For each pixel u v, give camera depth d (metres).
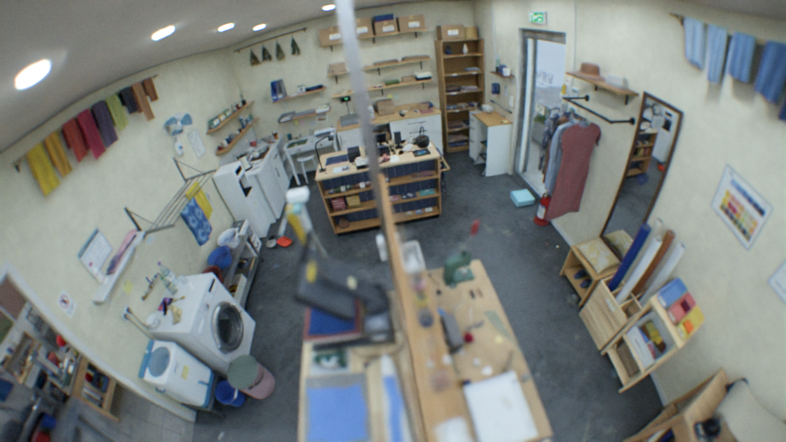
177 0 0.671
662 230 1.345
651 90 1.185
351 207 3.201
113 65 0.914
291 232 3.628
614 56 1.431
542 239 2.839
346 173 2.851
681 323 0.925
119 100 1.339
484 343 1.314
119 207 1.469
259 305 2.679
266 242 3.531
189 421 1.559
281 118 4.241
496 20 3.046
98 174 1.239
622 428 1.087
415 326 1.165
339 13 0.873
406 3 3.453
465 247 2.956
